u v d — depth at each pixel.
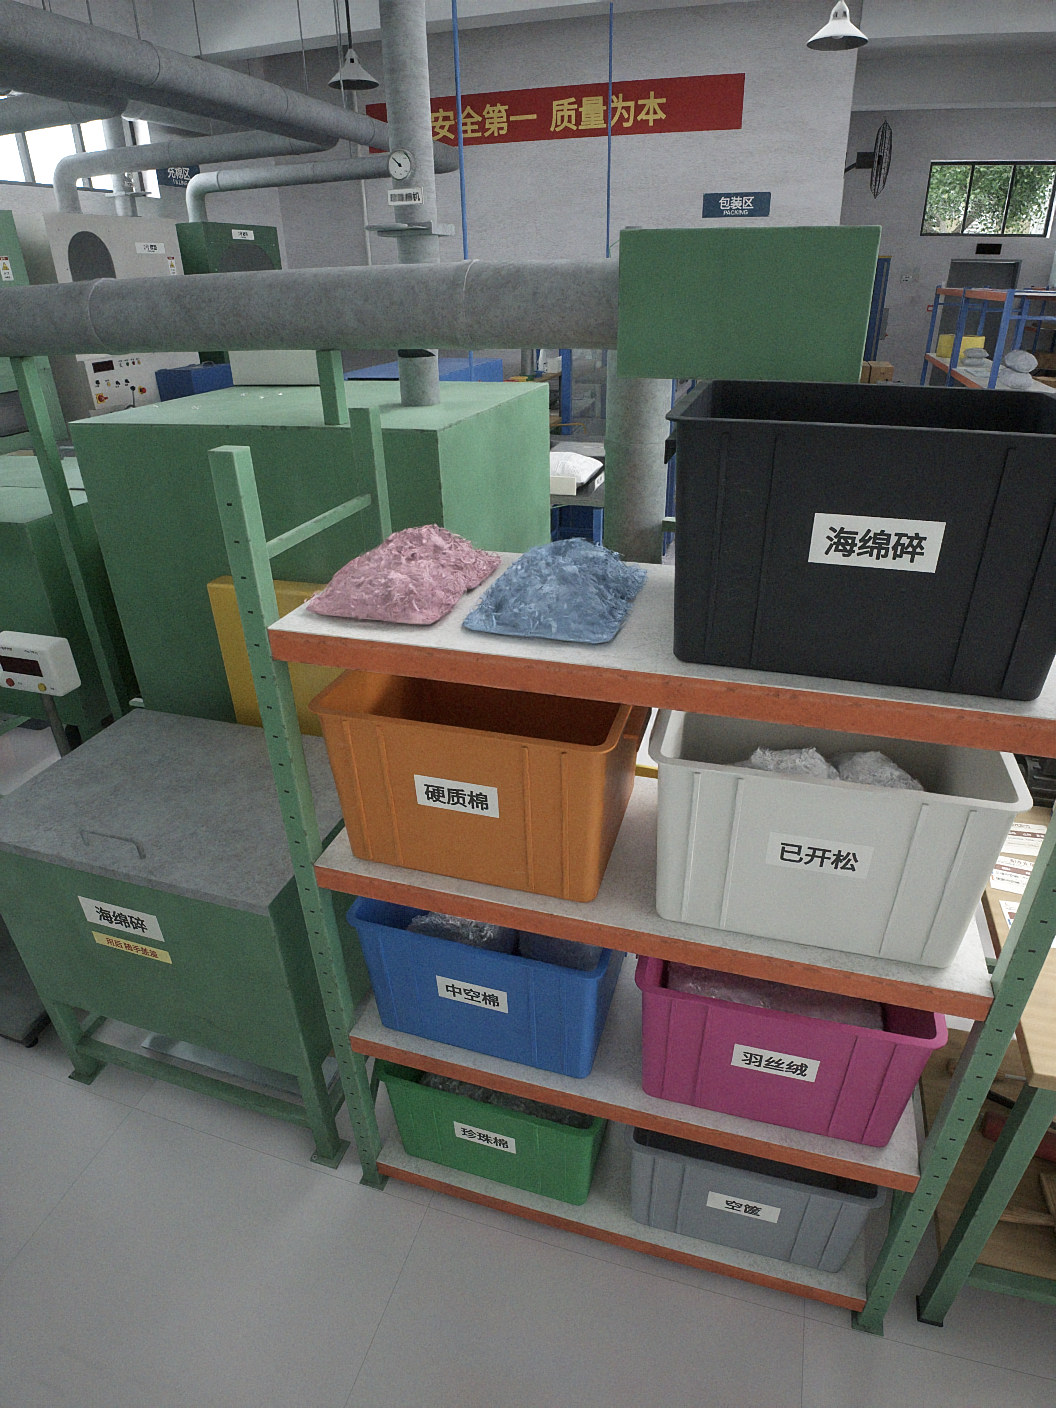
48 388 4.895
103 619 2.233
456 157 5.454
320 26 5.808
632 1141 1.415
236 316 1.598
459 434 1.743
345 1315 1.493
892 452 0.773
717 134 6.672
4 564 2.233
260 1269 1.568
